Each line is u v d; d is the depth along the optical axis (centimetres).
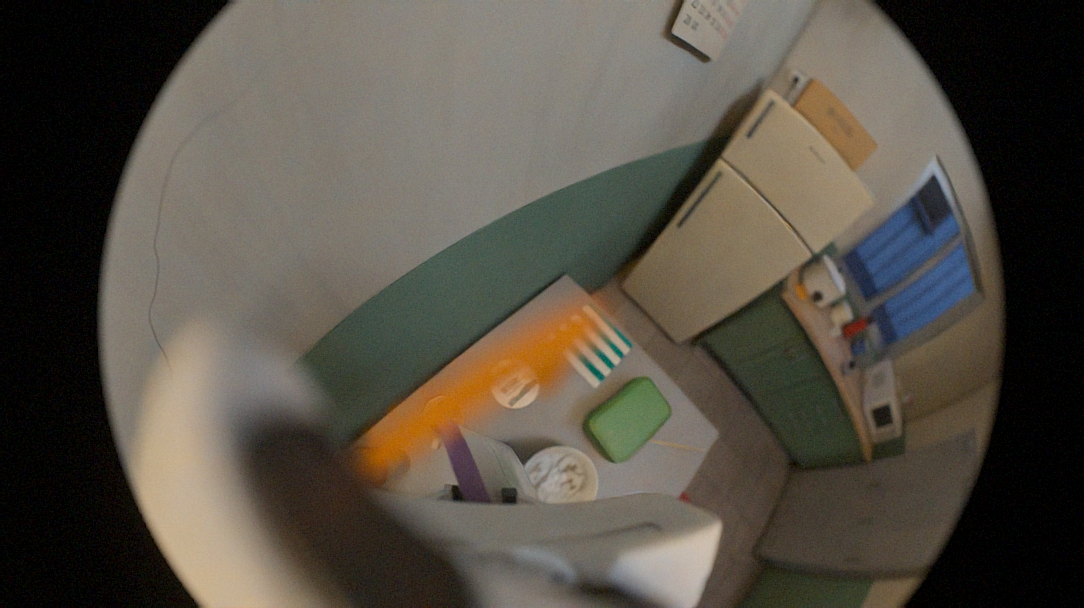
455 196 24.8
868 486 55.1
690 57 26.1
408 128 14.6
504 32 11.7
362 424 45.8
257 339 14.1
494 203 30.7
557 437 58.5
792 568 71.1
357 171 14.1
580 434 59.8
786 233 71.8
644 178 63.1
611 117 31.1
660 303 149.9
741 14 16.6
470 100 16.2
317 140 9.6
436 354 52.2
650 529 8.8
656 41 19.9
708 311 125.7
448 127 17.2
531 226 42.1
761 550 99.3
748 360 132.7
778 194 65.9
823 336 87.0
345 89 8.3
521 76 16.9
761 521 118.4
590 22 14.0
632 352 71.9
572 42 15.8
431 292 34.8
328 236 15.9
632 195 67.7
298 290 16.2
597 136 33.3
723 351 145.6
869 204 36.1
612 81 24.1
